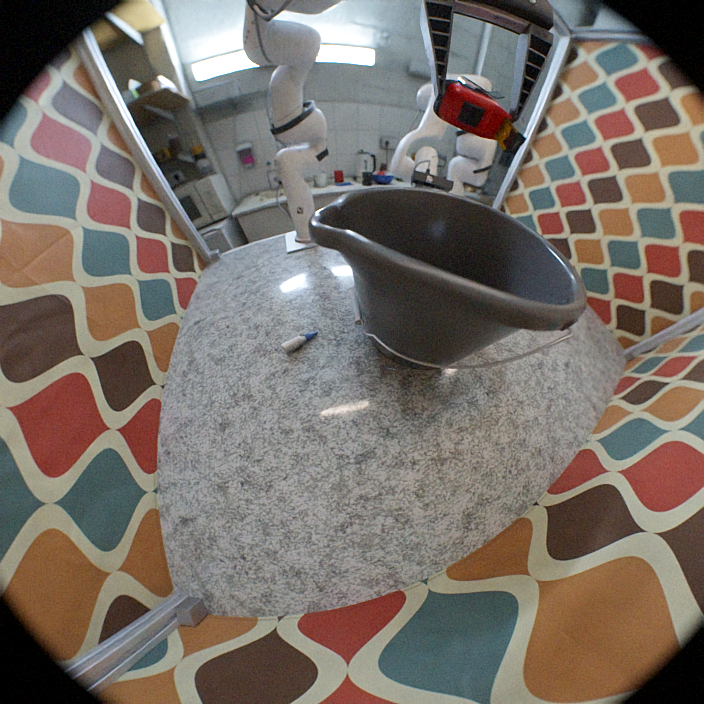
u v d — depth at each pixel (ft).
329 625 0.326
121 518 0.326
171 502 0.593
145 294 0.875
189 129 1.247
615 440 0.518
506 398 0.945
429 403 0.945
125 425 0.570
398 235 0.956
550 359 1.089
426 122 0.867
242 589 0.421
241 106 1.442
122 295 0.665
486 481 0.718
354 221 0.690
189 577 0.388
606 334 1.285
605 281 1.226
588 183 0.864
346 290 1.410
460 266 1.012
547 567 0.260
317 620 0.353
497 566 0.393
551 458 0.728
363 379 1.019
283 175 1.154
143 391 0.764
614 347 1.181
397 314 0.541
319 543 0.595
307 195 1.407
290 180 1.203
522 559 0.358
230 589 0.408
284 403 0.942
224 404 0.923
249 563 0.505
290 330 1.201
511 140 0.190
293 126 0.769
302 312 1.287
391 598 0.431
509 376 1.021
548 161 1.141
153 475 0.629
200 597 0.339
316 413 0.918
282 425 0.880
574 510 0.396
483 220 0.736
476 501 0.672
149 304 0.914
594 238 1.154
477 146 1.069
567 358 1.094
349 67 1.257
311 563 0.540
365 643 0.233
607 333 1.296
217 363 1.065
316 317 1.260
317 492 0.720
